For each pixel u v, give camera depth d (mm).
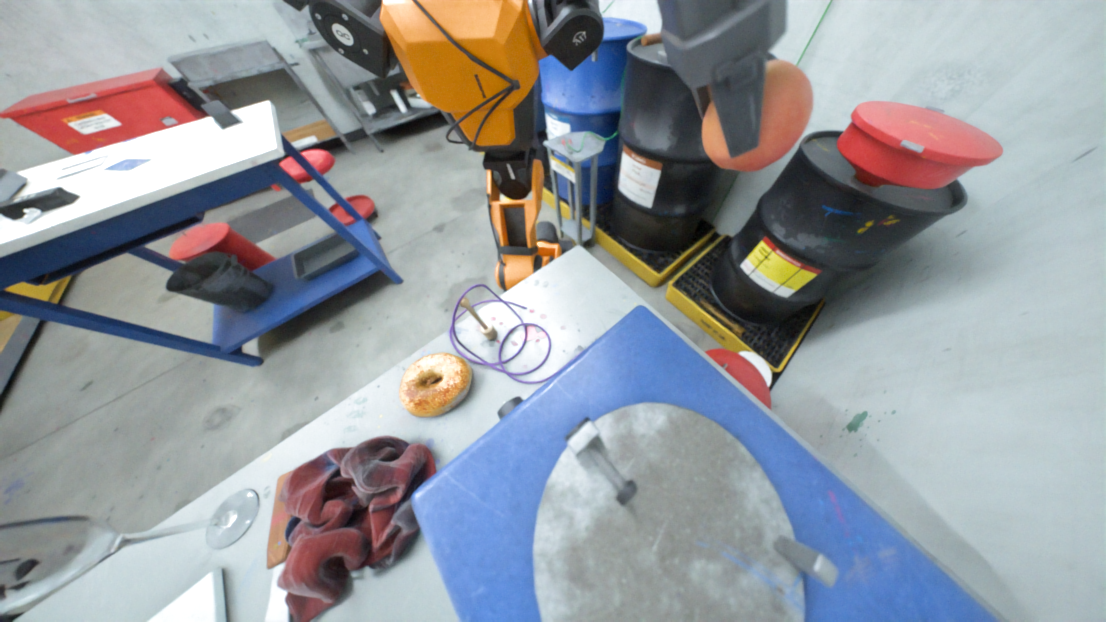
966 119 672
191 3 1572
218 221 1948
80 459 1003
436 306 1451
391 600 223
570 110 1206
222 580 225
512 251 783
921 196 620
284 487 232
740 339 1163
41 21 1294
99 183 710
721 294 1224
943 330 539
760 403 321
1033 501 255
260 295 1227
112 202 646
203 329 1377
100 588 221
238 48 1667
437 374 326
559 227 1644
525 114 530
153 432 1069
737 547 159
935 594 149
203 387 1188
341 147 2609
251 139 844
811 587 154
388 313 1428
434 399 302
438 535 173
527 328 386
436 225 1842
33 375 1220
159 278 1607
